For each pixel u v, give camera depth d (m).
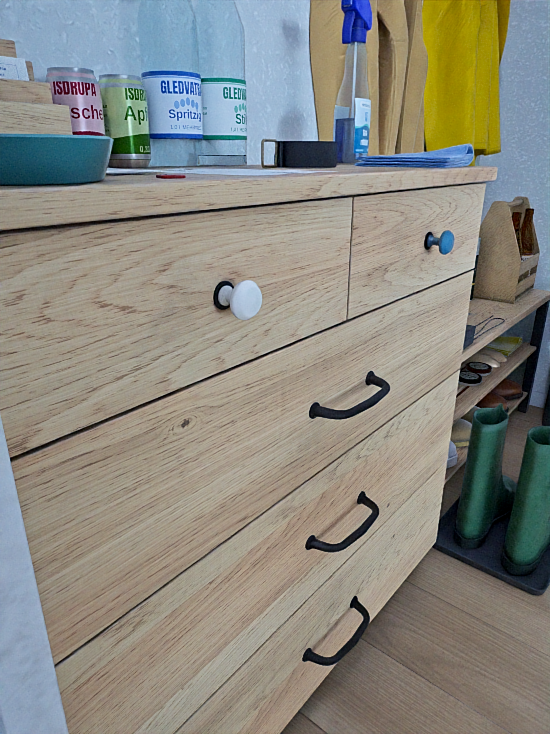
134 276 0.389
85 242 0.353
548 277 1.836
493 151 1.484
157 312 0.414
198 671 0.574
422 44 1.104
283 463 0.606
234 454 0.532
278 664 0.715
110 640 0.459
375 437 0.782
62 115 0.598
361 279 0.642
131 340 0.401
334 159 0.745
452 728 0.870
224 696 0.628
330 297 0.599
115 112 0.697
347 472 0.738
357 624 0.908
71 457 0.384
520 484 1.126
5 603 0.153
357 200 0.594
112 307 0.381
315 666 0.813
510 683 0.944
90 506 0.408
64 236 0.341
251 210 0.467
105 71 0.752
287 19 0.999
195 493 0.500
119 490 0.427
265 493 0.592
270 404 0.559
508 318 1.484
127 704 0.497
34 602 0.161
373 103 1.089
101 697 0.468
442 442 1.026
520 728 0.870
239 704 0.660
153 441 0.443
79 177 0.347
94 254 0.360
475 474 1.189
